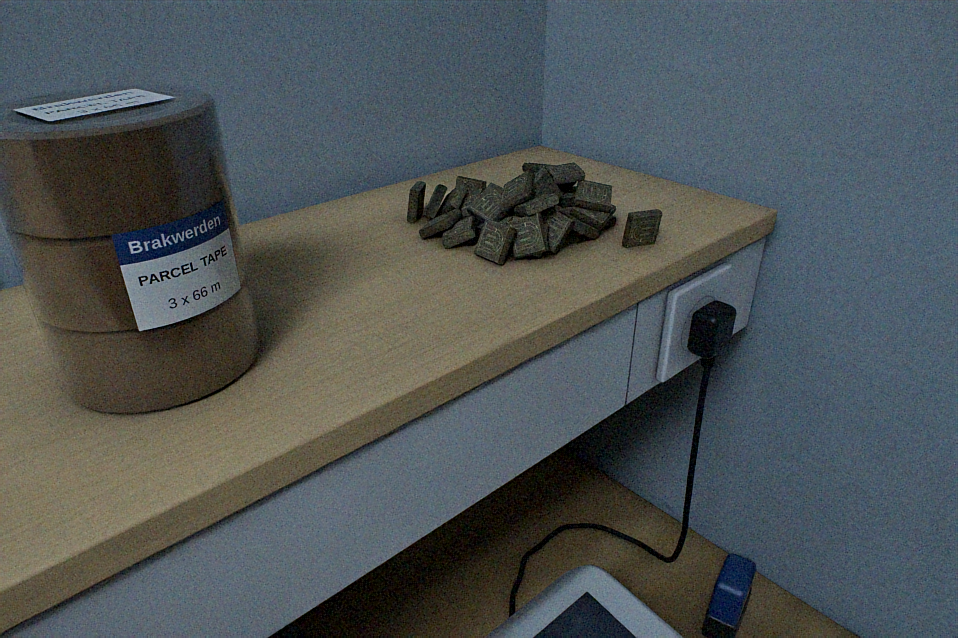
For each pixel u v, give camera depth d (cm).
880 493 64.7
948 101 50.1
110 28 48.1
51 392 36.9
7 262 49.1
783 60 58.1
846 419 64.8
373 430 36.2
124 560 28.9
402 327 42.8
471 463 44.0
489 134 76.2
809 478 70.0
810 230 61.3
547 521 84.8
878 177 55.5
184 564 31.6
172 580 31.5
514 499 88.1
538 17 74.7
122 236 30.5
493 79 73.6
